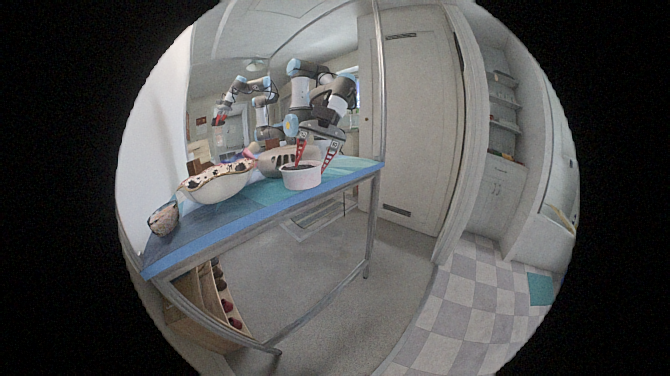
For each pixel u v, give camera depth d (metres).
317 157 0.415
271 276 0.828
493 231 0.918
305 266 0.947
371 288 0.785
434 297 0.647
